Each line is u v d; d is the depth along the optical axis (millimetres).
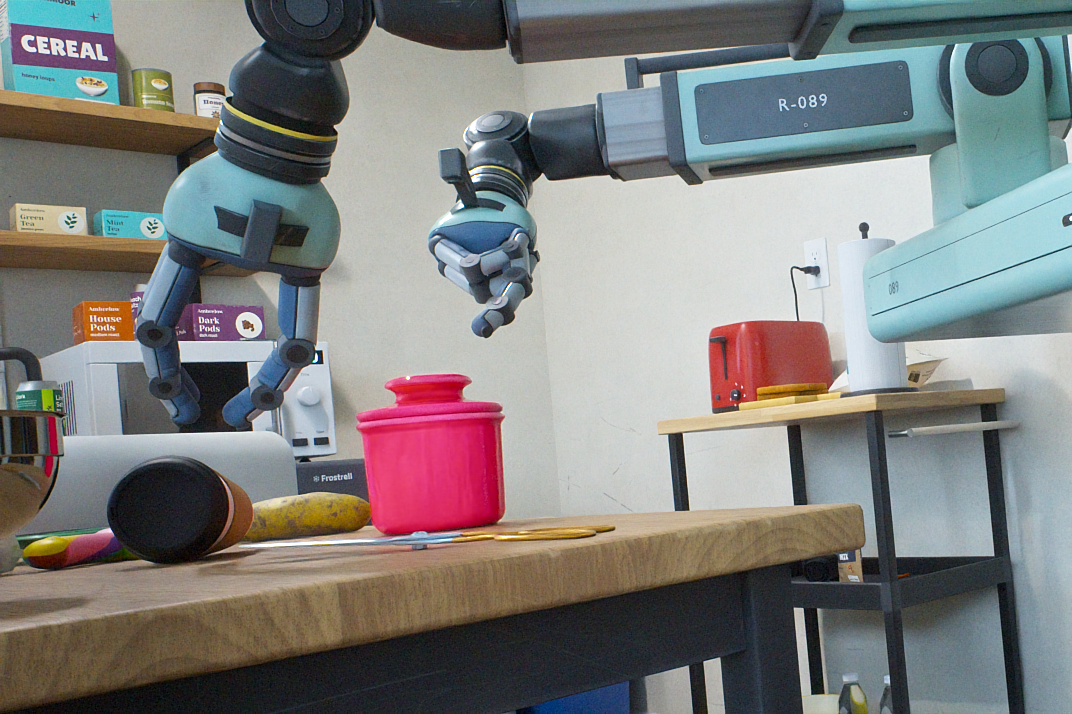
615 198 3280
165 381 699
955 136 1105
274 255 689
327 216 705
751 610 688
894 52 1089
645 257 3208
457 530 837
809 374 2587
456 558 542
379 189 3178
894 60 1089
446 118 3341
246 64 645
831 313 2778
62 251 2436
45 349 2585
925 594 2230
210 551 759
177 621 434
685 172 1120
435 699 547
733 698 700
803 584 2302
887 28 738
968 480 2545
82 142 2641
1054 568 2415
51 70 2511
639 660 633
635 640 633
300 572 543
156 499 727
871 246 2228
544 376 3510
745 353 2490
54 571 774
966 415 2540
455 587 516
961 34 772
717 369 2538
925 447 2617
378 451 838
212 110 2716
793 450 2797
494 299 971
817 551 683
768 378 2500
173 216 667
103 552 819
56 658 406
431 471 834
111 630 419
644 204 3200
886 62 1088
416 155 3264
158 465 728
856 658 2780
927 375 2491
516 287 984
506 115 1122
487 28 671
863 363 2229
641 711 3314
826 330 2659
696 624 664
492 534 629
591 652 612
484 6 662
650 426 3229
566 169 1127
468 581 521
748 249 2948
